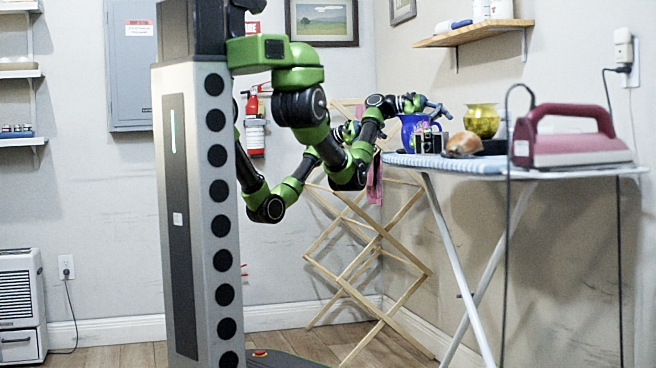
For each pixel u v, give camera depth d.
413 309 3.542
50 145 3.528
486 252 2.758
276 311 3.832
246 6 2.212
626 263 1.947
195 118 2.027
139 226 3.653
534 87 2.357
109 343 3.639
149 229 3.666
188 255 2.109
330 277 3.806
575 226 2.176
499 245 2.158
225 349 2.106
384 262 3.926
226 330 2.105
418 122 2.464
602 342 2.069
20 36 3.461
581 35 2.085
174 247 2.167
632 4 1.855
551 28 2.235
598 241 2.067
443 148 2.305
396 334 3.670
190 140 2.055
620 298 1.862
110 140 3.594
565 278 2.243
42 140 3.320
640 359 1.904
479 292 2.313
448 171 2.001
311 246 3.759
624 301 1.962
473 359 2.893
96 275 3.618
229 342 2.113
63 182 3.553
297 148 3.816
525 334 2.501
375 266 3.955
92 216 3.596
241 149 2.505
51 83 3.510
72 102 3.539
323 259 3.886
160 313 3.704
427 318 3.372
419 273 3.440
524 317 2.503
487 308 2.774
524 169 1.734
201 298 2.079
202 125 2.037
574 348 2.211
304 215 3.847
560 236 2.259
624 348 1.970
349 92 3.861
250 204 2.562
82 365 3.315
